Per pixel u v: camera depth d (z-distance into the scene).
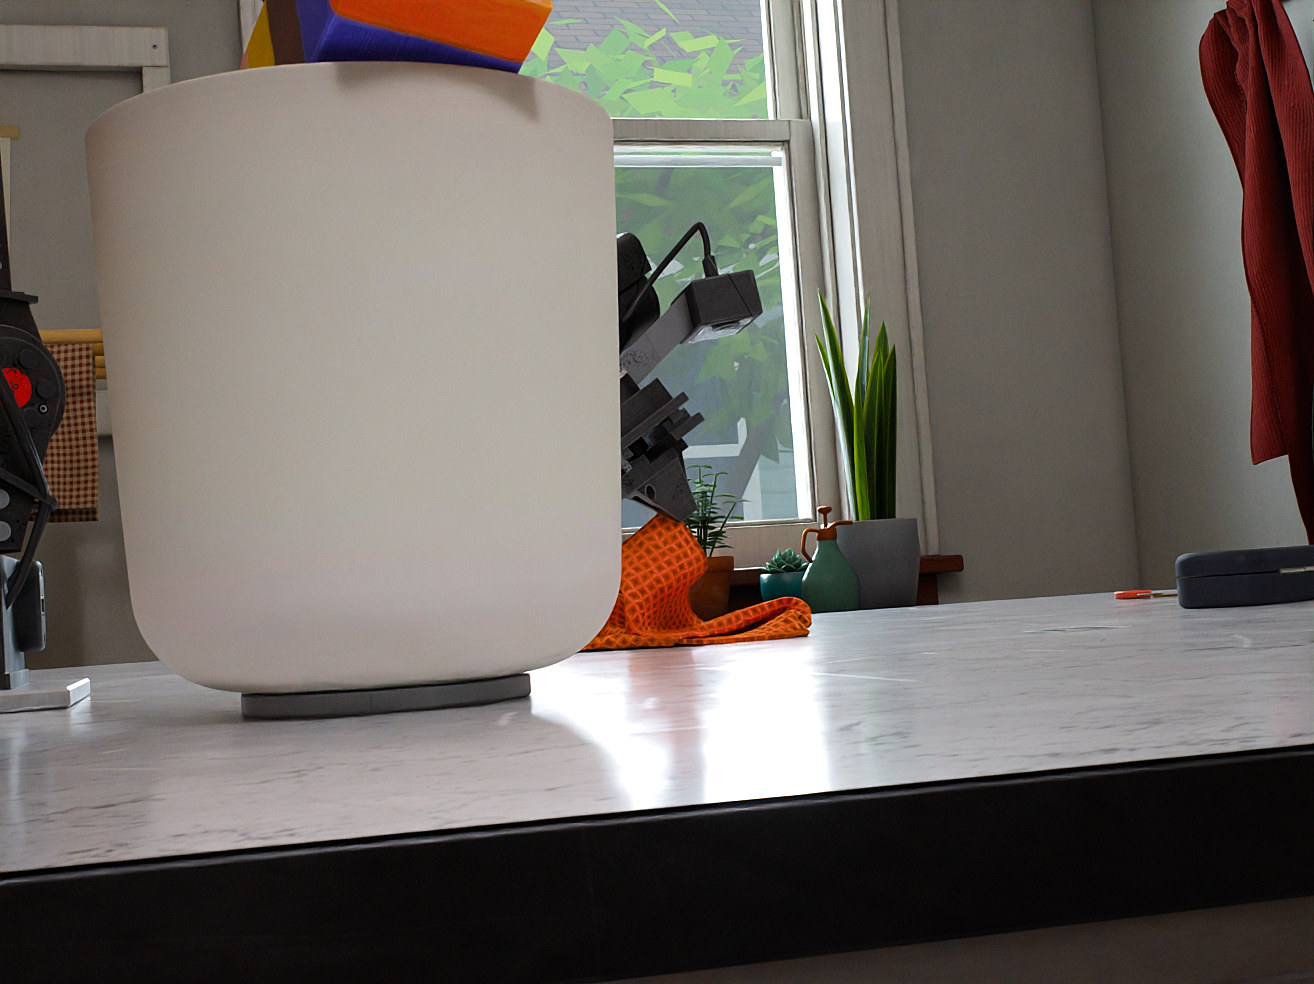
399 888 0.279
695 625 1.249
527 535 0.600
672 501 1.186
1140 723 0.381
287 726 0.574
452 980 0.280
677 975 0.299
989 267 2.944
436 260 0.585
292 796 0.348
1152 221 2.884
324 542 0.577
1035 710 0.435
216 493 0.586
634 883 0.288
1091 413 2.975
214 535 0.587
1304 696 0.423
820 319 2.970
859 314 2.876
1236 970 0.324
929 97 2.937
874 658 0.777
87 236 2.560
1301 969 0.327
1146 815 0.311
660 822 0.290
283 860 0.275
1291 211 2.438
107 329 0.629
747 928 0.292
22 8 2.560
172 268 0.592
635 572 1.175
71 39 2.546
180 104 0.589
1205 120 2.728
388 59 0.592
